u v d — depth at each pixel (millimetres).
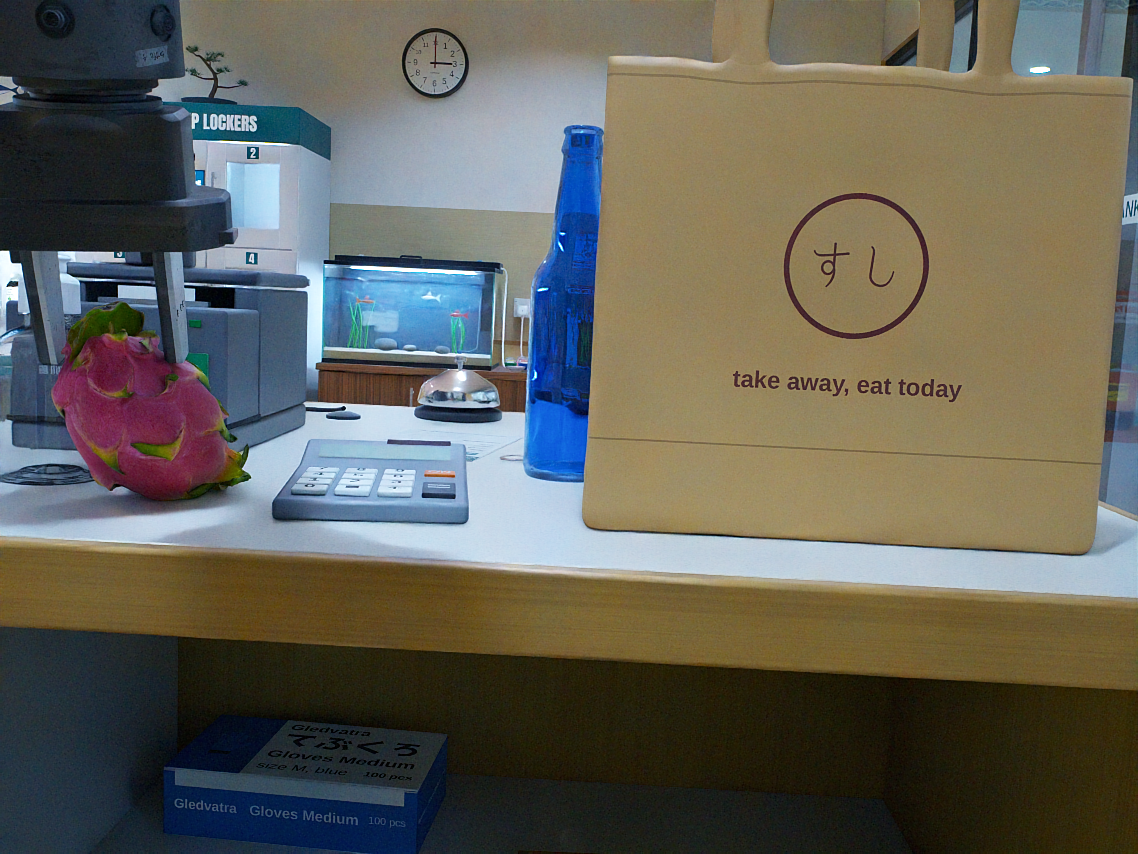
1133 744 619
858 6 4774
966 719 887
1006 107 533
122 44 468
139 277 778
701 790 1117
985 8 528
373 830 955
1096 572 516
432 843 982
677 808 1074
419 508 550
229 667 1121
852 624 467
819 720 1109
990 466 547
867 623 467
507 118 4880
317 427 913
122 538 490
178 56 499
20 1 451
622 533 552
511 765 1125
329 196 4931
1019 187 537
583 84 4851
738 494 551
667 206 543
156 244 509
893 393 548
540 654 473
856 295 544
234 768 971
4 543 475
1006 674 468
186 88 4907
